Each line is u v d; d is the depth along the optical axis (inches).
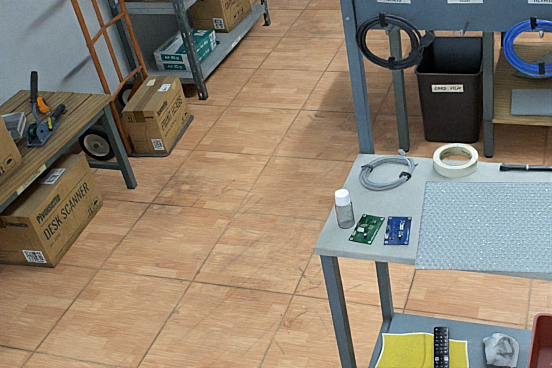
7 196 93.02
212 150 129.13
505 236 54.36
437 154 62.96
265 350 89.26
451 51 125.97
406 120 118.25
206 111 141.25
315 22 171.18
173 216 114.19
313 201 113.32
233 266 102.79
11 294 103.18
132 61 144.31
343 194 55.91
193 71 141.51
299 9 178.94
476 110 117.32
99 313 97.96
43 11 122.27
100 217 116.17
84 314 98.13
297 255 103.20
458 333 76.13
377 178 62.60
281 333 91.28
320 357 87.38
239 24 162.50
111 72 141.50
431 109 118.91
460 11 55.51
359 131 64.77
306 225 108.58
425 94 117.31
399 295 94.44
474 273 96.23
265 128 133.38
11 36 115.69
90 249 109.65
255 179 120.11
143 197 119.44
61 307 99.78
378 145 124.41
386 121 130.63
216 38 157.49
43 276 105.67
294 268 101.01
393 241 55.40
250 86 147.88
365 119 63.79
